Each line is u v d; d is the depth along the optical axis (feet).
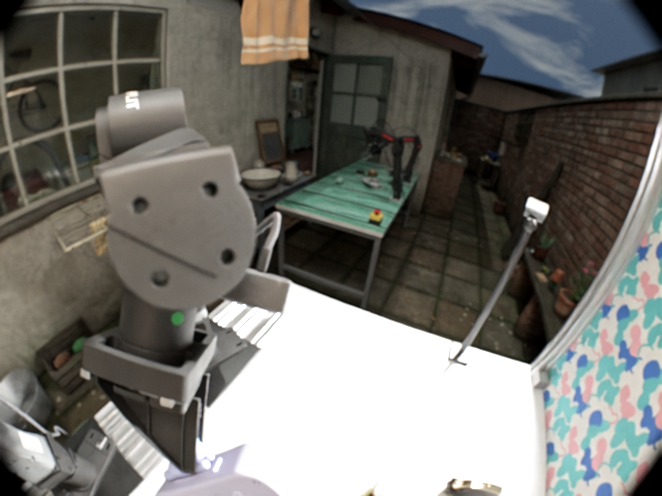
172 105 0.434
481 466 1.179
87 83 6.757
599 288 1.232
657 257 0.783
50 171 6.708
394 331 2.260
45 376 3.110
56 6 1.642
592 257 4.054
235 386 1.663
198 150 0.307
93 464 0.796
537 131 9.419
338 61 9.399
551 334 3.708
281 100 8.162
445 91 8.725
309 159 19.218
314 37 8.116
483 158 18.066
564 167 6.258
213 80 5.511
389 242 9.235
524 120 11.329
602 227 3.840
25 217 2.631
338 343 2.110
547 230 6.933
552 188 7.071
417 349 2.089
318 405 1.615
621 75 7.246
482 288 7.273
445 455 1.285
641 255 0.937
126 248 0.252
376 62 8.687
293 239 8.873
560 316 4.069
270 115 7.980
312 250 8.382
